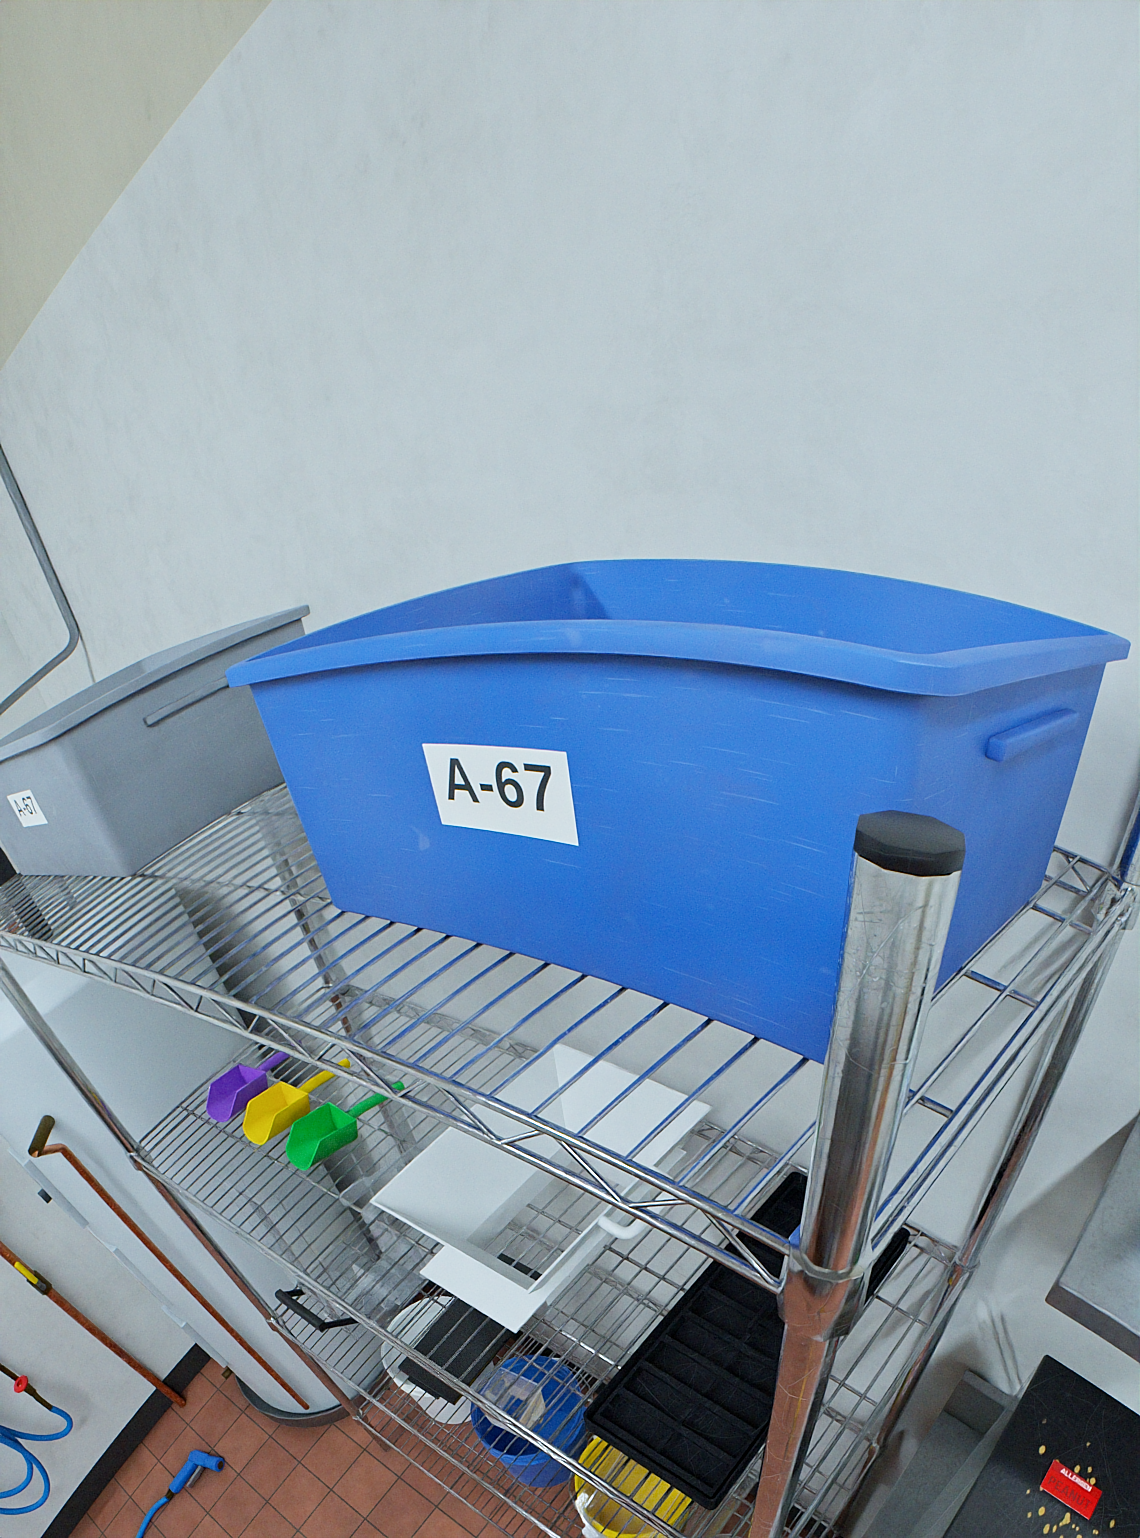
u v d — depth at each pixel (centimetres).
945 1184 80.0
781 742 18.3
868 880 13.3
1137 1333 48.3
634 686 18.4
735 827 22.3
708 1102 92.7
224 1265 129.4
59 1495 199.5
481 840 28.7
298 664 20.7
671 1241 127.2
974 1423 109.4
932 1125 74.2
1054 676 19.3
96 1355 188.4
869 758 17.4
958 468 18.8
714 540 30.5
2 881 71.4
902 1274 97.7
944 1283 93.7
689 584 28.7
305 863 89.9
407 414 22.3
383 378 18.7
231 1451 216.8
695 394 18.6
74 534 34.3
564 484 28.2
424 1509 207.3
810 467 22.3
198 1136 125.0
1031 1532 58.5
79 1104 102.5
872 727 16.3
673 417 20.8
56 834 45.1
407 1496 208.8
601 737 21.0
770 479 24.1
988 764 20.7
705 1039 83.3
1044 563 22.7
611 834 25.3
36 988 83.2
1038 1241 77.7
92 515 31.6
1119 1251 50.6
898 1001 15.9
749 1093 87.0
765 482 24.5
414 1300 231.7
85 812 40.3
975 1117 33.1
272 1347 183.0
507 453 25.9
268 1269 161.7
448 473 28.3
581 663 18.2
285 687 23.2
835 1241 24.9
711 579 27.8
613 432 22.8
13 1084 92.6
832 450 20.5
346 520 34.2
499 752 23.5
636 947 30.4
